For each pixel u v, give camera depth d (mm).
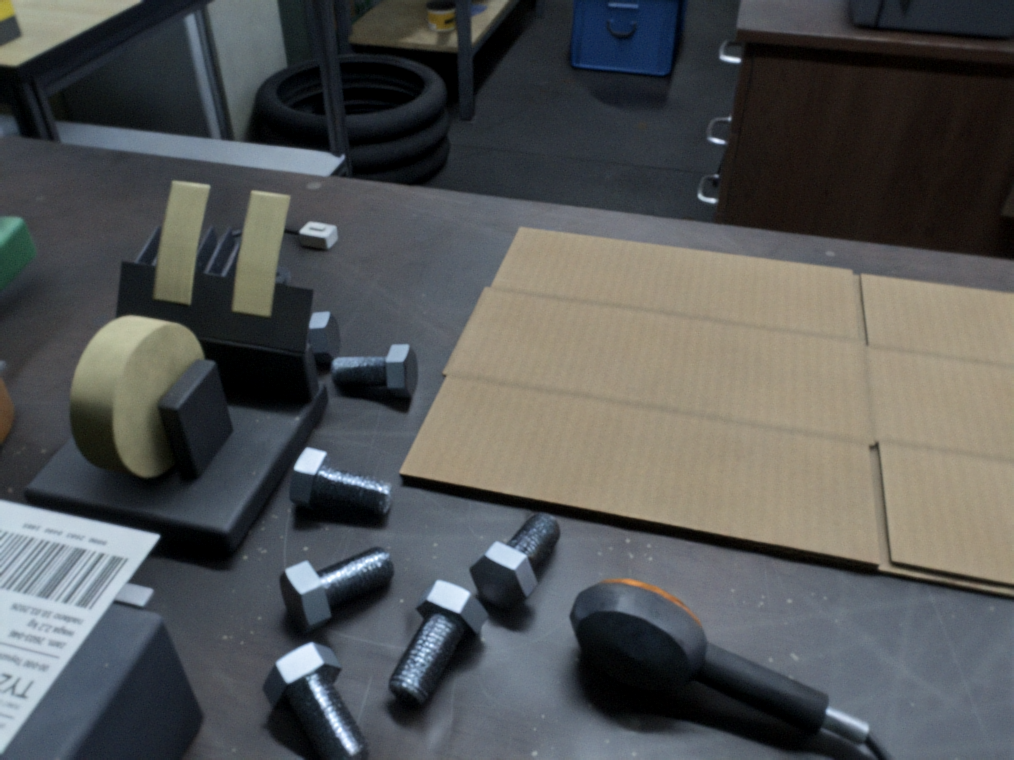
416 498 474
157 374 432
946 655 401
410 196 745
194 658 397
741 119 1651
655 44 3328
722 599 424
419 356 572
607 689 386
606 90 3278
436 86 2647
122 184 759
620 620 366
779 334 581
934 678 391
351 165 2508
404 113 2504
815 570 438
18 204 730
